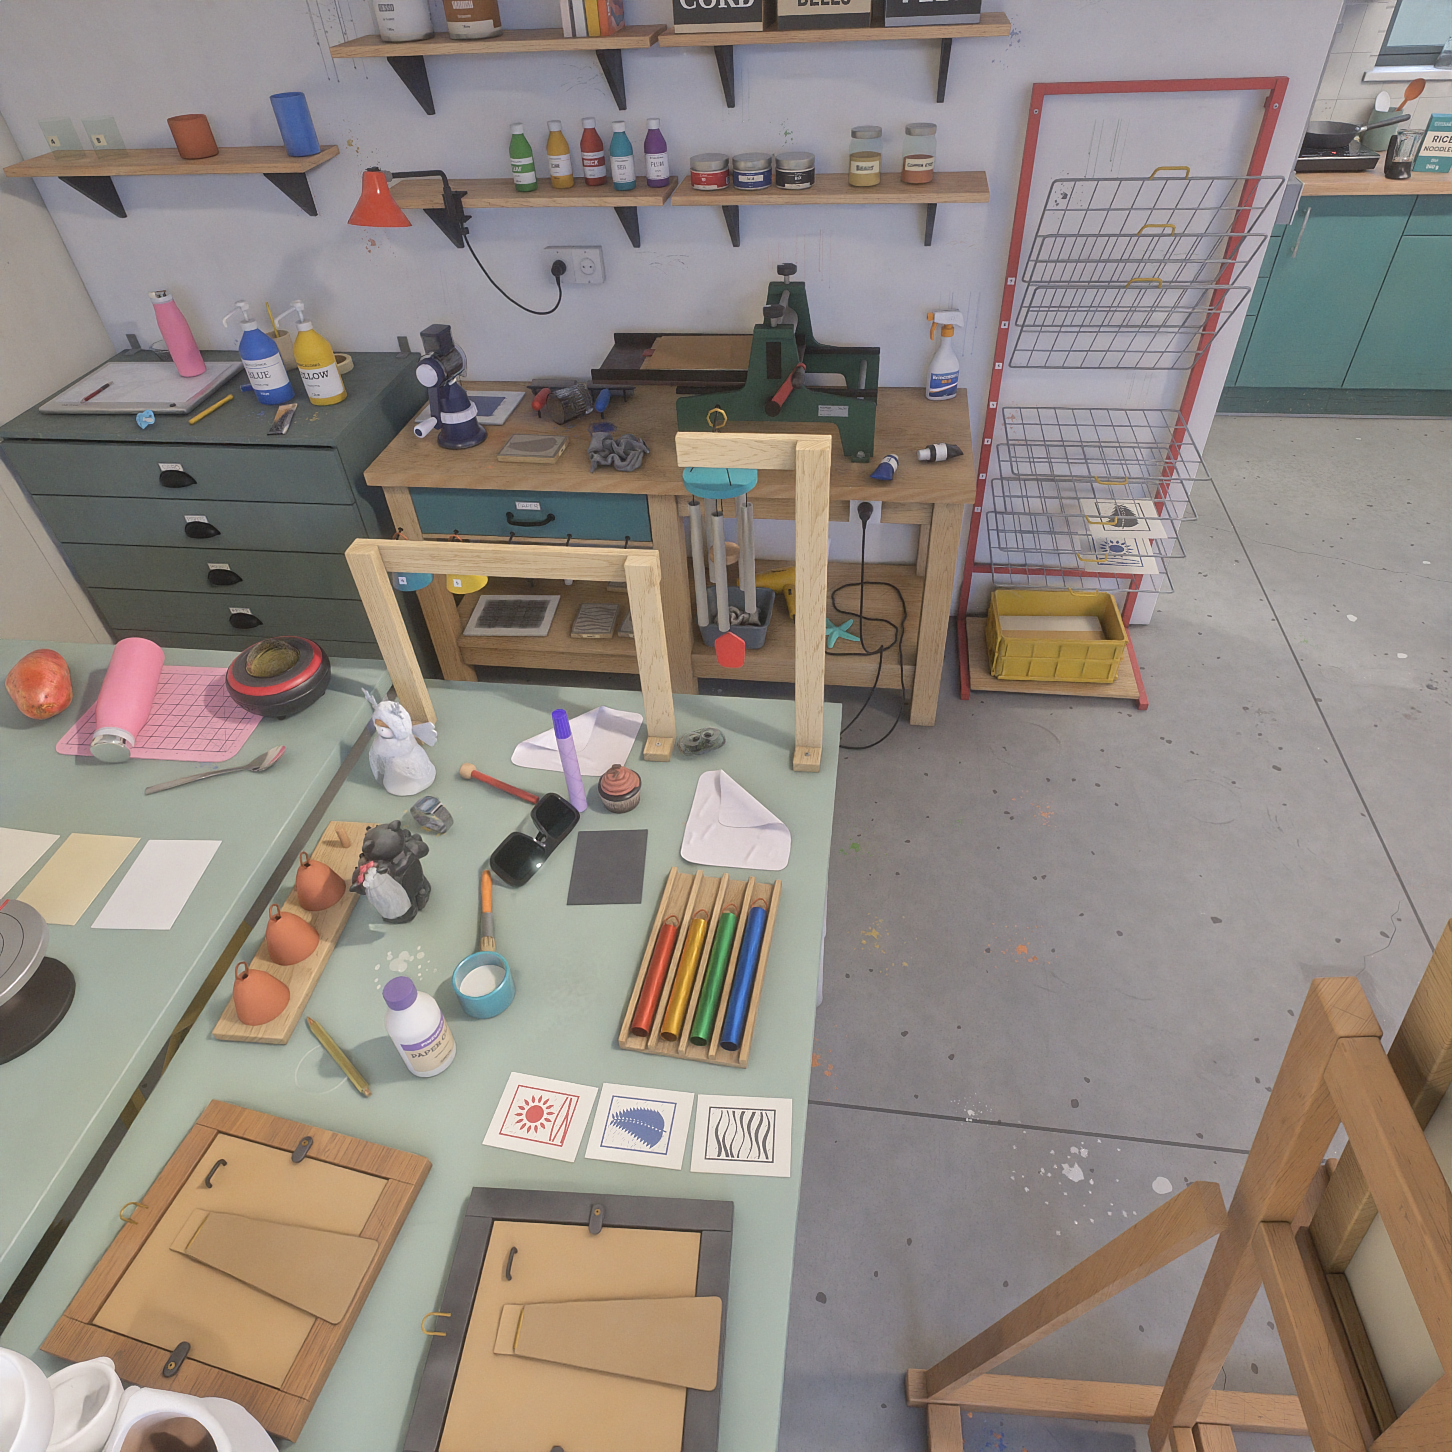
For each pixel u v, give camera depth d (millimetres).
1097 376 2510
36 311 2590
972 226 2312
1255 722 2654
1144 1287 1628
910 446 2334
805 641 1304
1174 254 2291
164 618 2802
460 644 2753
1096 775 2529
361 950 1218
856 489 2200
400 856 1180
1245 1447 1460
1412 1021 606
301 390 2556
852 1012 2041
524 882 1280
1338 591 3094
